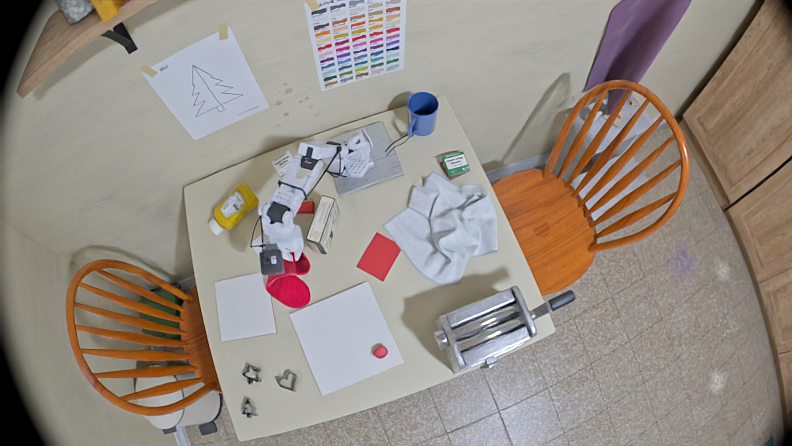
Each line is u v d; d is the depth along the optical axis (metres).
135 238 1.118
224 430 1.405
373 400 0.811
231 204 0.928
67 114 0.573
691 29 1.164
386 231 0.954
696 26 1.150
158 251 1.261
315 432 1.430
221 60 0.708
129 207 0.968
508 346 0.741
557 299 0.703
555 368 1.534
